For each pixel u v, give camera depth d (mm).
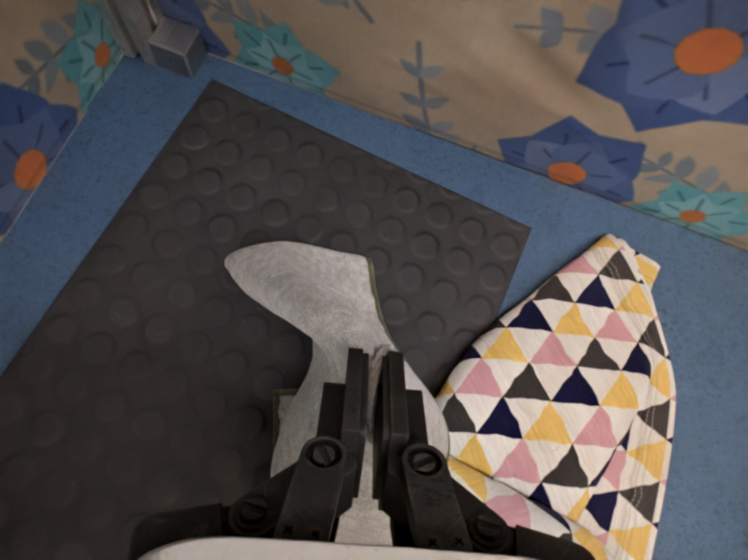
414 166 386
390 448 137
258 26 350
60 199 350
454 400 305
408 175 379
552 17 267
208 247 346
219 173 363
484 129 369
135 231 344
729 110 283
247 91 391
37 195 349
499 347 325
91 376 314
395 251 360
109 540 289
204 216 353
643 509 324
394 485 133
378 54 336
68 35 330
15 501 290
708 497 335
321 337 206
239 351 328
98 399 310
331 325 199
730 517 333
